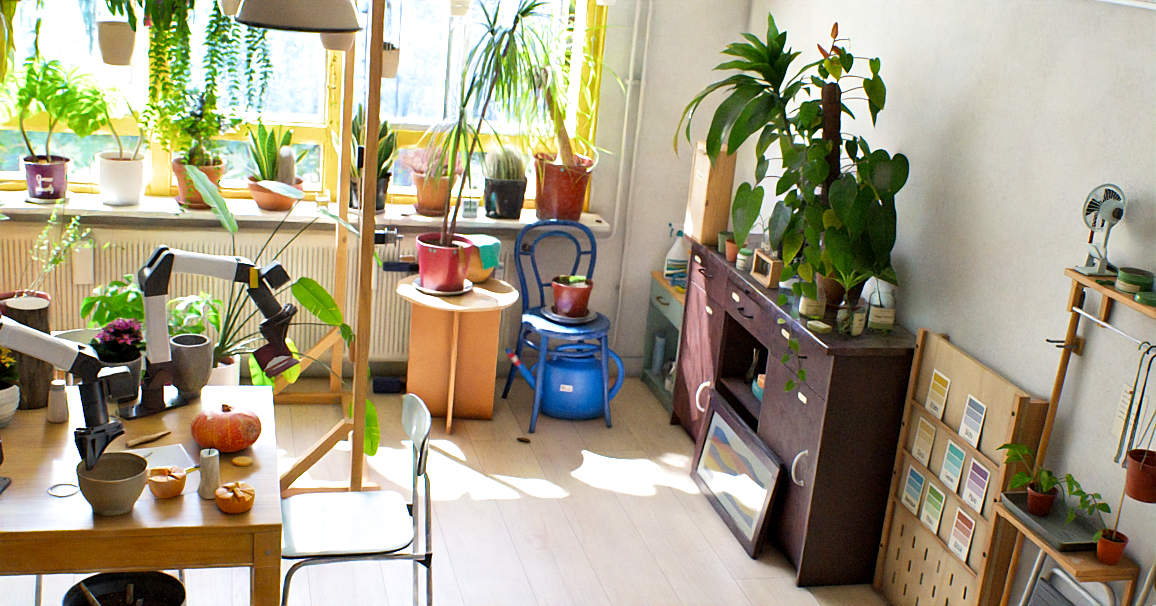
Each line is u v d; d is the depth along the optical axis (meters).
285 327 3.806
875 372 4.435
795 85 4.867
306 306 5.022
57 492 3.164
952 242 4.383
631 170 6.195
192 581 4.273
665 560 4.726
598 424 5.889
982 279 4.207
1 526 2.982
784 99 4.902
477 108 5.429
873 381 4.445
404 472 5.215
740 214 4.565
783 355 4.496
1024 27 4.003
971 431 4.083
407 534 3.718
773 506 4.848
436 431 5.635
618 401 6.184
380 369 6.171
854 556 4.651
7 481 3.171
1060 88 3.826
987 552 3.970
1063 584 3.781
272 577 3.161
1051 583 3.836
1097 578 3.436
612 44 5.983
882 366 4.435
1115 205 3.462
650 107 6.123
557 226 5.954
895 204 4.760
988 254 4.175
